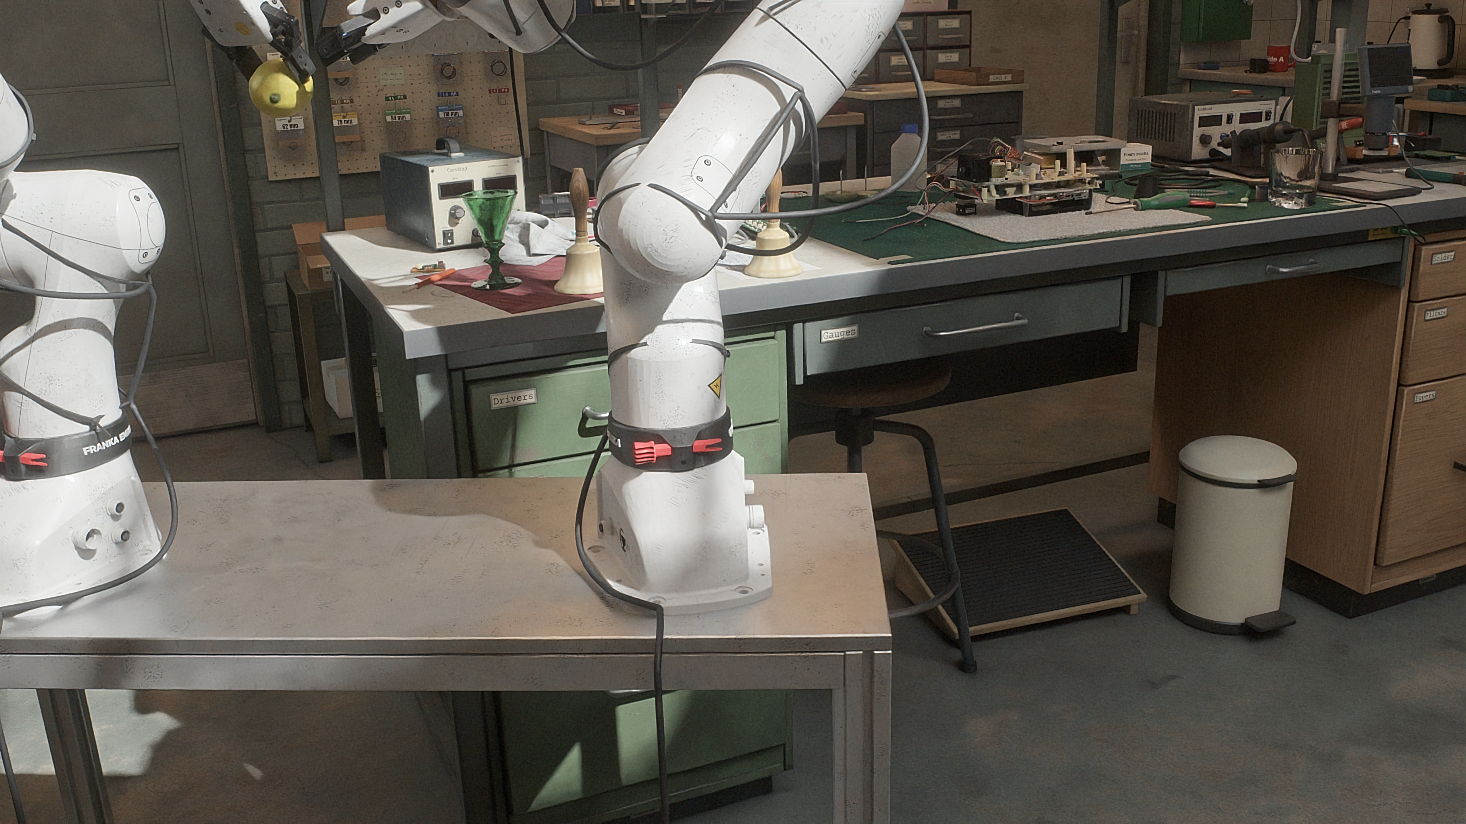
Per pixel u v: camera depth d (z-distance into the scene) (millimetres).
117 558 1297
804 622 1151
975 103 3985
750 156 1148
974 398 2849
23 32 3467
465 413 1687
